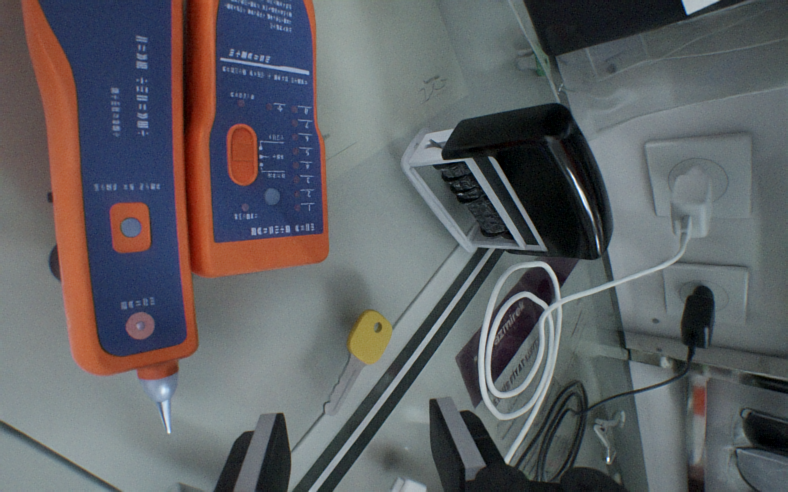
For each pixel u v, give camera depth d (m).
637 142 0.350
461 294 0.249
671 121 0.318
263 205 0.118
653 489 0.781
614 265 0.464
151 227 0.098
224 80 0.107
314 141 0.129
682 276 0.402
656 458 0.691
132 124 0.093
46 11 0.078
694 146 0.312
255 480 0.087
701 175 0.304
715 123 0.297
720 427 0.529
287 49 0.120
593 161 0.154
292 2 0.119
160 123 0.097
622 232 0.426
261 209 0.118
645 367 0.546
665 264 0.276
